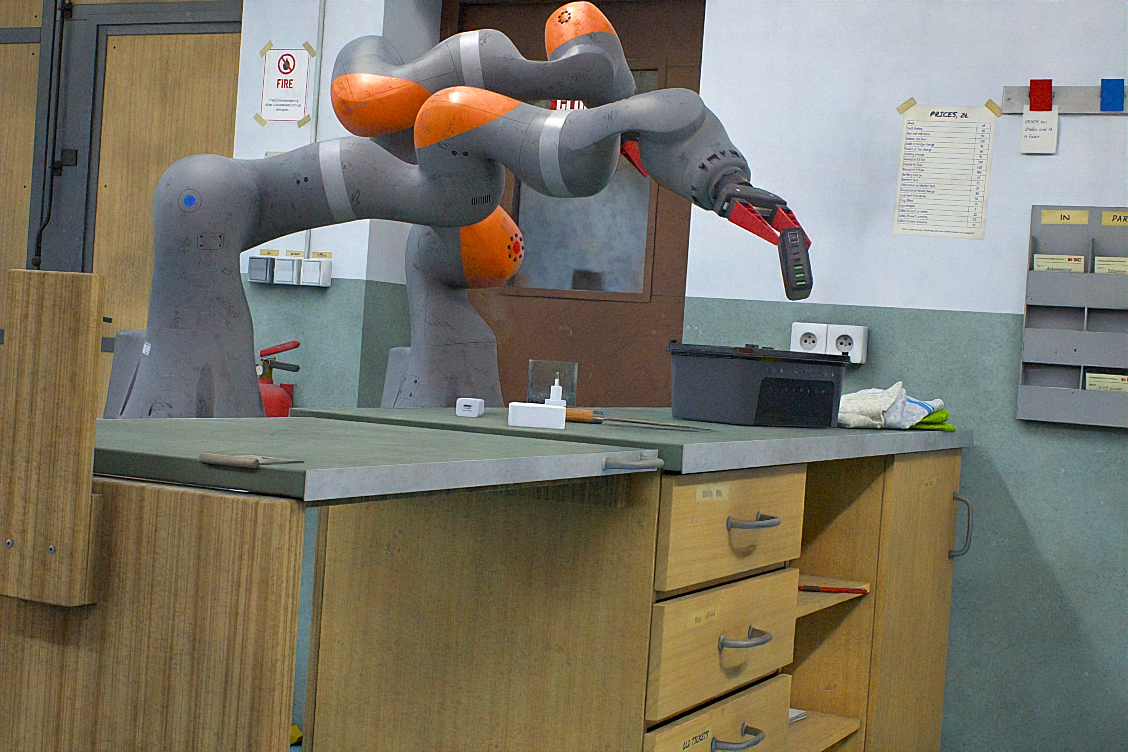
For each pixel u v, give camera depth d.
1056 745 3.726
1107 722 3.681
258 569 1.496
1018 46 3.786
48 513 1.550
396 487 1.642
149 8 5.297
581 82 3.005
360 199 2.736
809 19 3.992
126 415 2.735
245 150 4.668
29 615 1.606
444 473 1.724
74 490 1.538
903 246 3.888
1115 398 3.653
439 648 2.385
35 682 1.601
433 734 2.386
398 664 2.412
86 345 1.535
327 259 4.549
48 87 5.464
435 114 2.702
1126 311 3.675
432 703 2.388
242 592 1.503
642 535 2.257
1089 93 3.712
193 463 1.556
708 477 2.358
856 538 3.283
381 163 2.744
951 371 3.837
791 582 2.729
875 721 3.265
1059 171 3.744
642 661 2.254
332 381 4.535
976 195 3.819
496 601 2.348
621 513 2.271
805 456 2.688
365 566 2.438
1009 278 3.786
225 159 2.763
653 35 4.510
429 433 2.247
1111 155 3.698
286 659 1.516
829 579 3.275
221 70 5.189
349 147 2.738
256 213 2.778
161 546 1.541
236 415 2.729
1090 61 3.720
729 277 4.066
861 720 3.273
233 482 1.537
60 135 5.440
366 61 3.060
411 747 2.401
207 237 2.695
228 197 2.711
